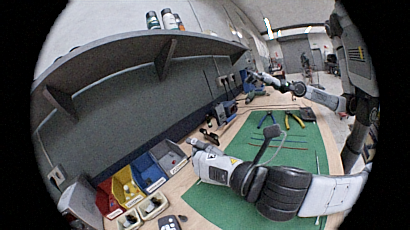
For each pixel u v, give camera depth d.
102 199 0.142
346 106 0.105
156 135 0.472
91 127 0.247
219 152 0.183
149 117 0.469
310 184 0.053
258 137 0.354
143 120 0.445
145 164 0.371
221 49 0.680
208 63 0.798
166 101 0.541
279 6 1.463
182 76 0.616
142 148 0.403
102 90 0.289
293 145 0.234
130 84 0.392
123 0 0.208
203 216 0.150
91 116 0.249
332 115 0.874
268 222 0.086
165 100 0.536
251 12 2.205
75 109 0.180
